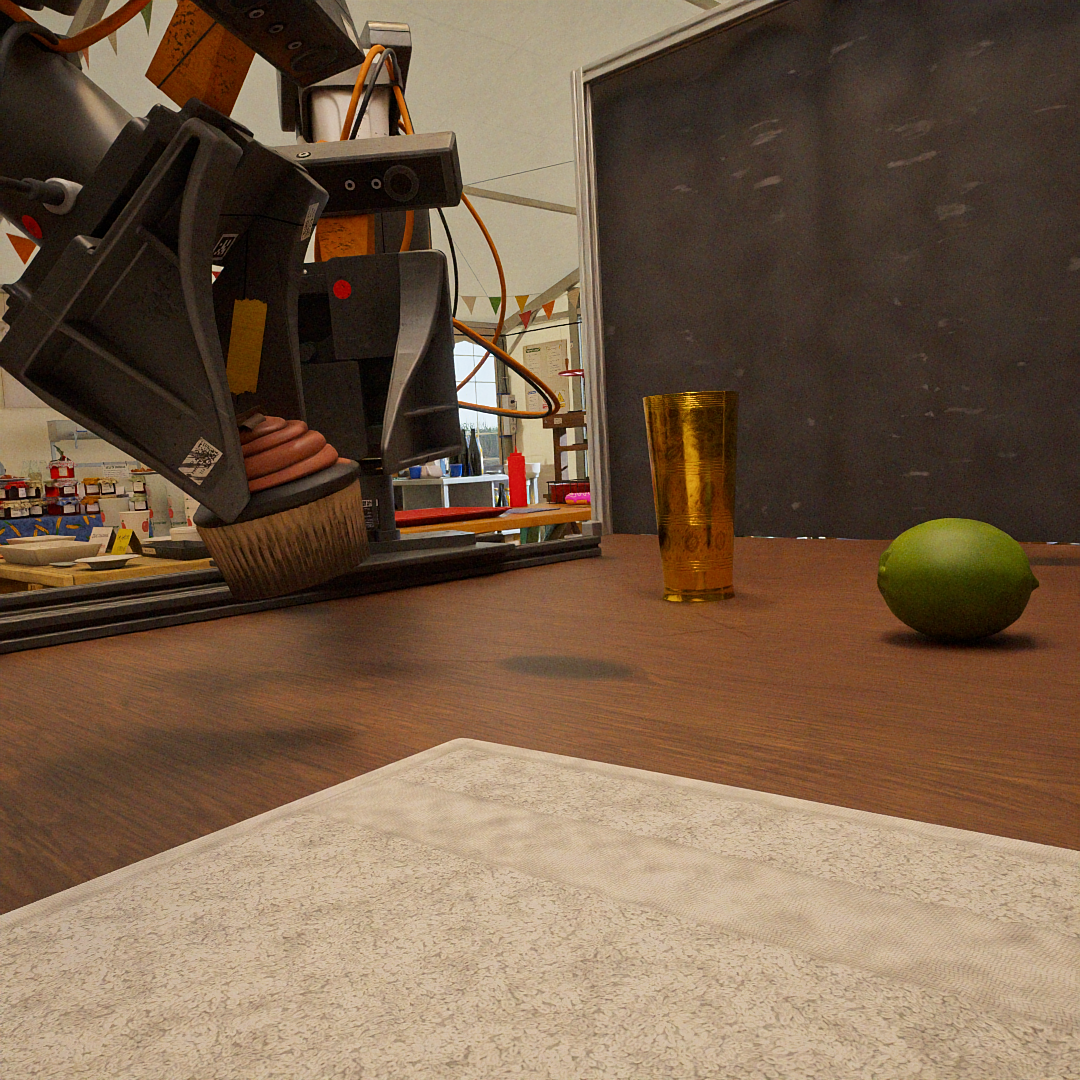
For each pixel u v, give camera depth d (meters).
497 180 7.292
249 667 0.519
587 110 1.191
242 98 5.625
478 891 0.227
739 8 1.024
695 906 0.214
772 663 0.462
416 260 0.474
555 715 0.390
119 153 0.312
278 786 0.321
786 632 0.535
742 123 1.064
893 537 0.989
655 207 1.158
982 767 0.304
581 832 0.259
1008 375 0.902
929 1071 0.155
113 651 0.590
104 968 0.202
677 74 1.120
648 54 1.105
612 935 0.203
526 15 5.573
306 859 0.251
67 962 0.205
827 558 0.861
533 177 7.363
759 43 1.039
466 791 0.295
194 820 0.294
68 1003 0.189
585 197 1.191
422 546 0.870
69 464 4.687
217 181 0.302
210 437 0.327
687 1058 0.161
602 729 0.366
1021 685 0.399
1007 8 0.873
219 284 0.392
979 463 0.924
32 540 2.246
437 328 0.482
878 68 0.954
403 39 0.687
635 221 1.179
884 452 0.985
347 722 0.397
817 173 1.015
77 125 0.326
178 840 0.279
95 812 0.307
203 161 0.290
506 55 5.865
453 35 5.560
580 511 2.650
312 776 0.330
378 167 0.489
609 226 1.210
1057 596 0.605
